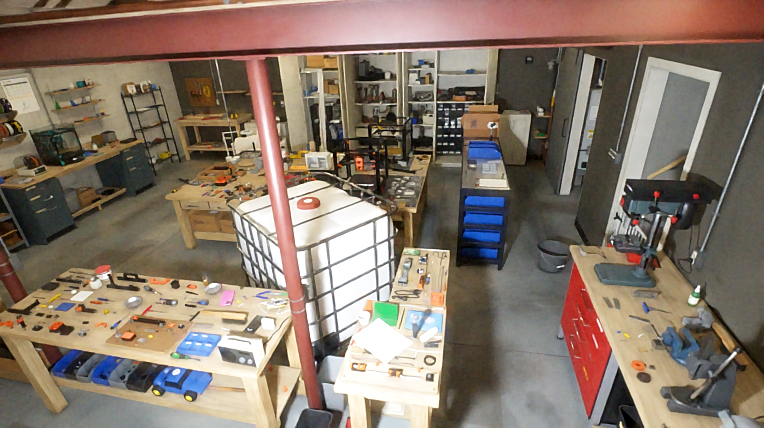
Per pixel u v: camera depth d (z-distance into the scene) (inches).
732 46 86.68
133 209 246.18
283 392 102.83
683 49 106.93
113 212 243.50
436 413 108.14
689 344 73.42
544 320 138.97
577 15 51.76
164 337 89.98
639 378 72.94
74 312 100.81
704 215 94.01
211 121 309.91
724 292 85.23
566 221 204.29
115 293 107.57
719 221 88.33
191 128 346.52
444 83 282.22
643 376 73.40
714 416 65.27
